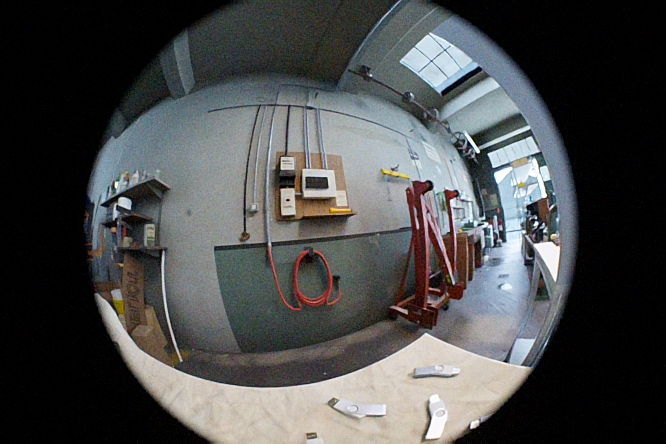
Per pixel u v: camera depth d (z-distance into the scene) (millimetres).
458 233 1538
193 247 823
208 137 920
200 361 478
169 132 679
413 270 1596
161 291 586
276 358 832
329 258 1234
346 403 83
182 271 744
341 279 1249
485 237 2382
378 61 994
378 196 1514
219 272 891
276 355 873
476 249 1923
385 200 1545
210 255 880
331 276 1220
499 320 470
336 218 1304
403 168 1764
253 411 52
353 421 53
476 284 1328
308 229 1202
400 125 1984
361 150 1527
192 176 855
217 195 950
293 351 955
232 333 828
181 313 650
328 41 812
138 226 514
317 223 1236
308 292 1131
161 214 689
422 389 77
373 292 1351
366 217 1421
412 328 1055
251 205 1016
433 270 1709
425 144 2207
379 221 1475
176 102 636
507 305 535
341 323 1191
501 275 1137
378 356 803
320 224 1244
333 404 83
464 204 2649
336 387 120
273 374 631
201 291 795
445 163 2484
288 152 1172
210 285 841
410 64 1216
